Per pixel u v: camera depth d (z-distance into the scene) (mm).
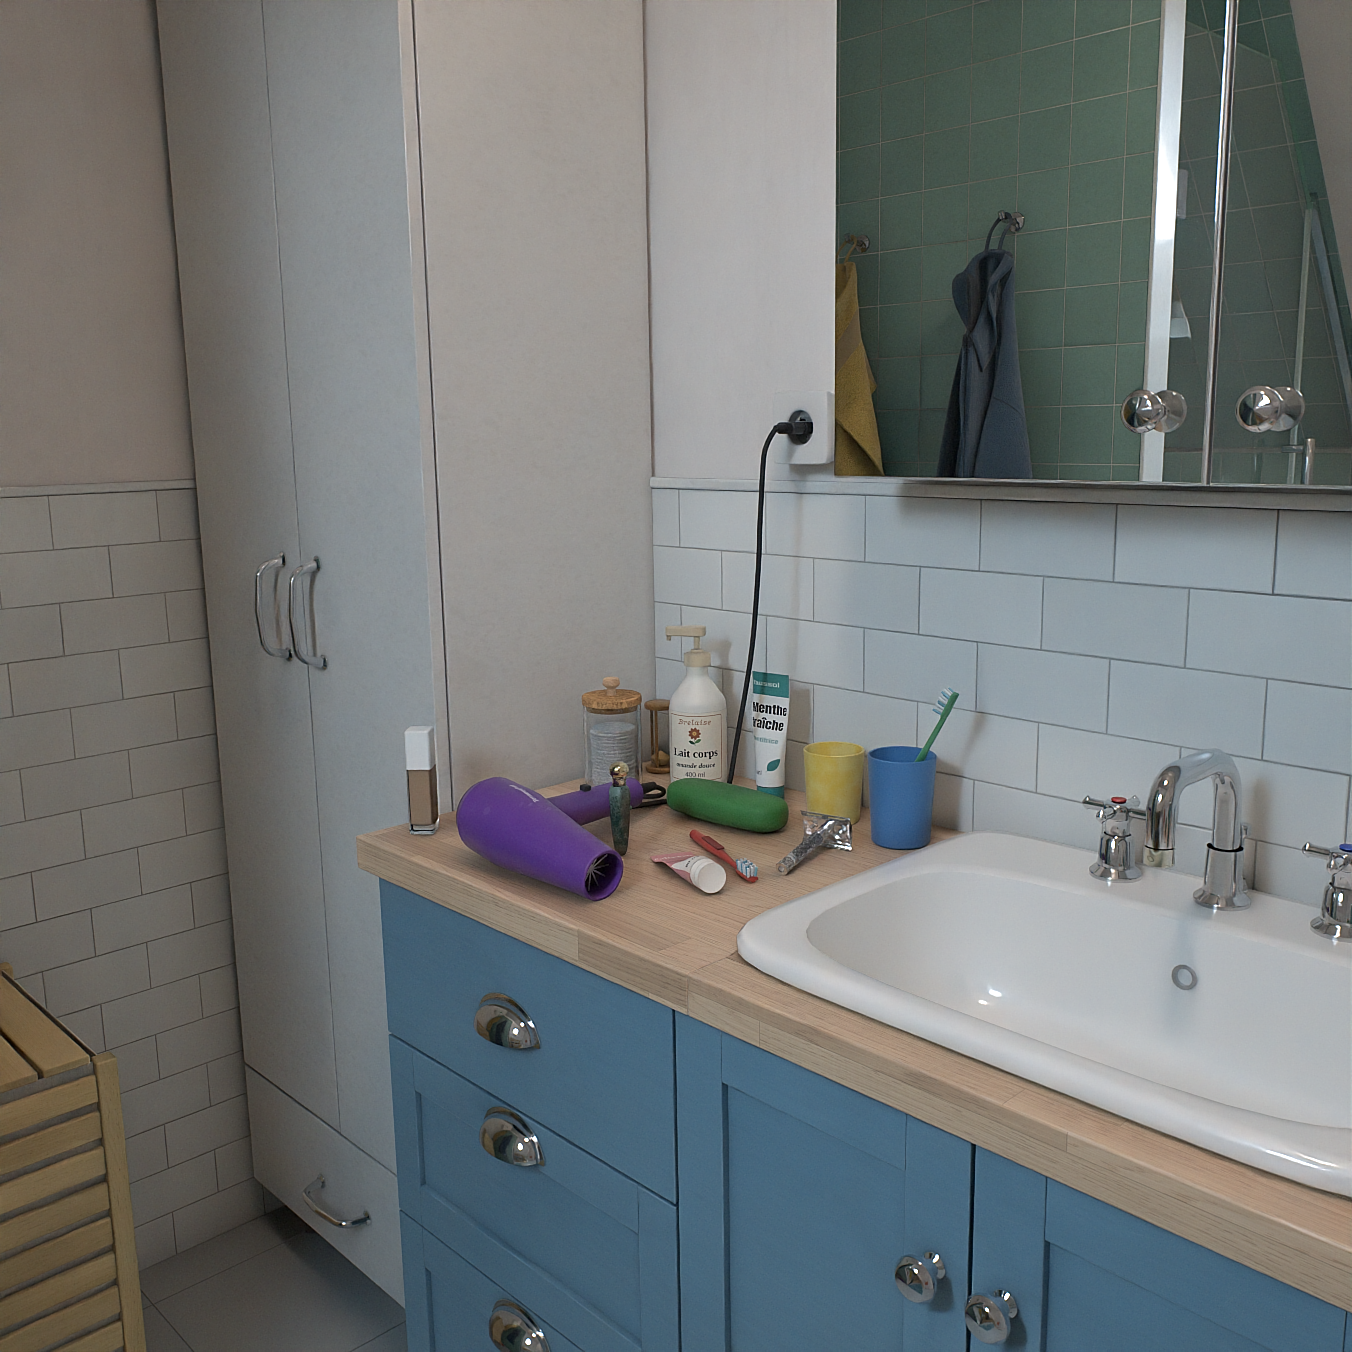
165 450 1904
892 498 1423
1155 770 1243
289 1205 2002
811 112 1440
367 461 1538
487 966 1315
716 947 1113
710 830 1433
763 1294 1090
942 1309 938
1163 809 1028
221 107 1678
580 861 1212
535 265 1529
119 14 1789
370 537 1557
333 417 1581
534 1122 1294
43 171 1746
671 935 1141
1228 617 1172
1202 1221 758
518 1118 1308
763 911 1193
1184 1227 767
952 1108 881
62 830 1859
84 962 1903
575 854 1219
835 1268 1024
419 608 1500
